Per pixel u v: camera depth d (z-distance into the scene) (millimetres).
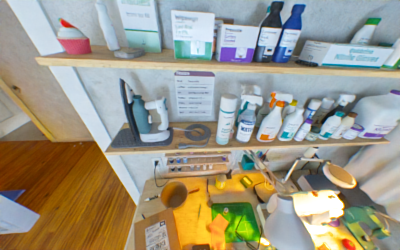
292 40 409
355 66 461
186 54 393
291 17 383
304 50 516
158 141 622
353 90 767
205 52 393
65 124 2215
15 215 1305
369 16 548
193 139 645
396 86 783
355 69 442
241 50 397
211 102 711
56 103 1985
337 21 546
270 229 424
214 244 765
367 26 520
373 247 789
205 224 841
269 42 396
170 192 951
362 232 846
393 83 768
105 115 690
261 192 1029
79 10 444
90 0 432
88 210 1591
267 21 370
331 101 703
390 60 458
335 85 733
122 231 1454
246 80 658
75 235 1403
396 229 1057
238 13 495
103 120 707
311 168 1271
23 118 2709
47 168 1987
